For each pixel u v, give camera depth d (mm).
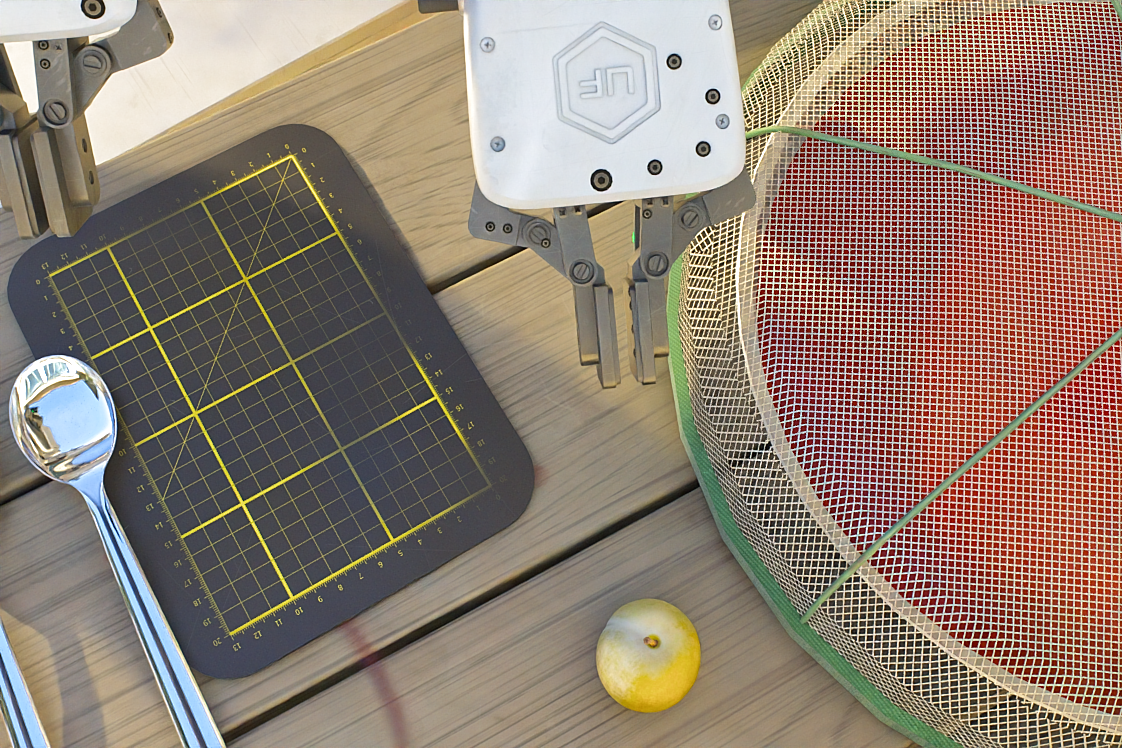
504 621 606
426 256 676
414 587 612
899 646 603
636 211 544
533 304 667
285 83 715
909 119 695
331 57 980
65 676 595
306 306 661
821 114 692
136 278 667
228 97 944
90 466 618
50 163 498
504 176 503
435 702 592
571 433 641
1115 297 656
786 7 736
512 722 589
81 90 496
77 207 520
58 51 484
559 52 496
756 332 635
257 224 679
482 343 659
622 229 684
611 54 497
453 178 693
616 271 674
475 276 673
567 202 508
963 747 570
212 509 621
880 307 653
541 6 493
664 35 497
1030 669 587
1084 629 594
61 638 602
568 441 640
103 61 491
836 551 562
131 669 597
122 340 654
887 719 581
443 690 594
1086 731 535
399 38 727
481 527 619
